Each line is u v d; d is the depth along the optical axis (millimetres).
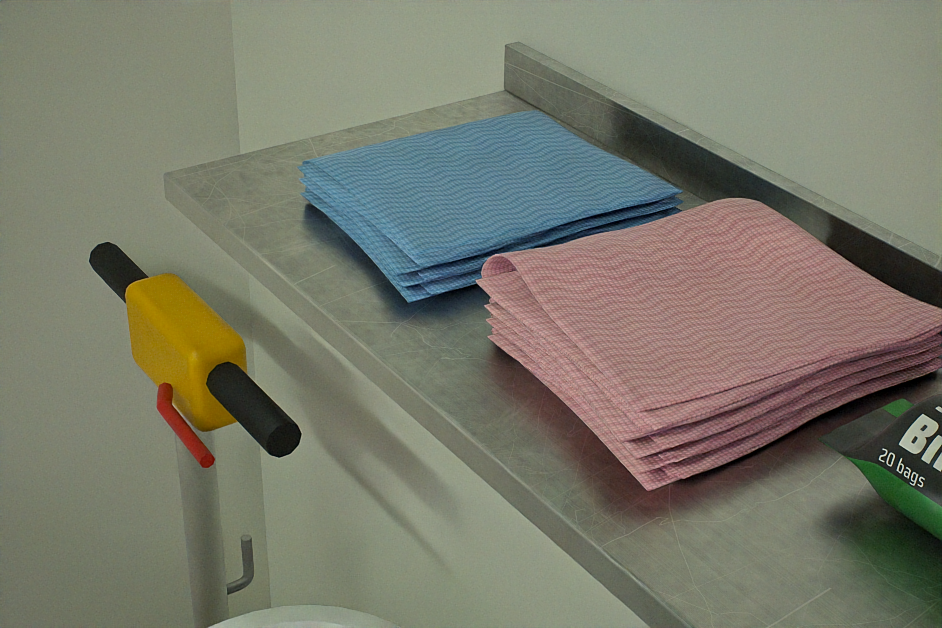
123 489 1567
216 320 1216
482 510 1257
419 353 740
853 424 650
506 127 928
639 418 650
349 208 841
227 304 1542
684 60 892
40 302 1420
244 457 1640
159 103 1402
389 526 1420
